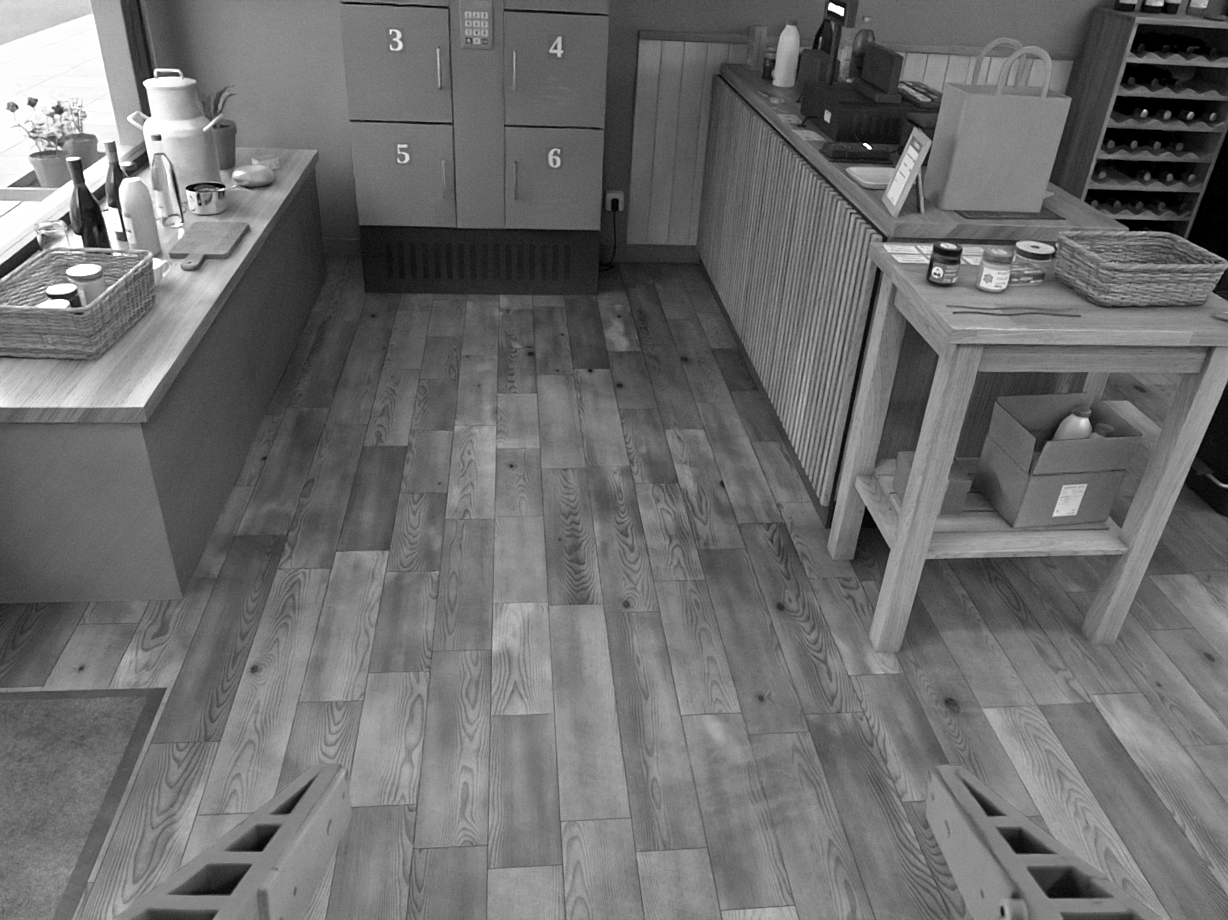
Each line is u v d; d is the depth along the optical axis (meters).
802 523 2.775
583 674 2.202
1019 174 2.339
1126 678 2.291
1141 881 1.811
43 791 1.837
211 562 2.469
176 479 2.303
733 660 2.270
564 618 2.363
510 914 1.684
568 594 2.443
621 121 4.229
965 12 4.137
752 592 2.492
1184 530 2.857
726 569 2.569
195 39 3.875
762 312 3.348
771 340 3.230
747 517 2.785
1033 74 4.297
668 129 4.257
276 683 2.122
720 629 2.361
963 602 2.505
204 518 2.511
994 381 2.552
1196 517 2.923
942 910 1.738
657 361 3.648
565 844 1.813
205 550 2.510
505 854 1.787
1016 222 2.319
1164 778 2.032
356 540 2.585
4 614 2.258
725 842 1.837
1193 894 1.793
